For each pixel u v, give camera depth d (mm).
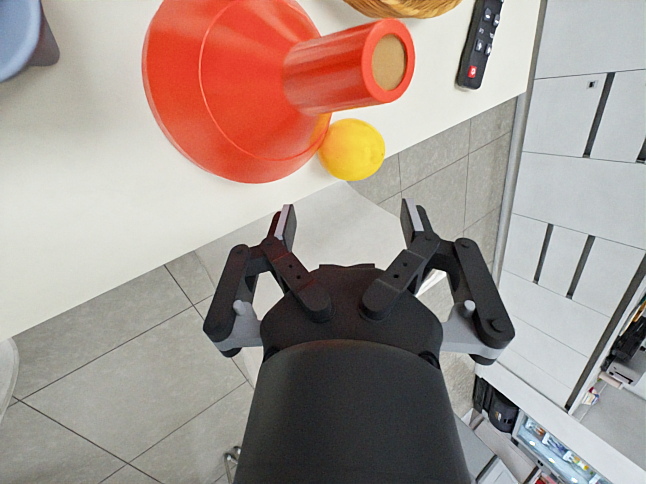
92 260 225
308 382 77
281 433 70
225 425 1425
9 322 211
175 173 233
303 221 622
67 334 887
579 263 1857
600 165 1496
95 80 187
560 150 1621
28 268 205
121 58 190
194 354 1167
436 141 1477
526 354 2572
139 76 199
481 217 2046
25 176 187
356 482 59
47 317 223
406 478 60
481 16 329
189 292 1053
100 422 1057
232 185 262
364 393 72
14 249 197
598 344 1998
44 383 904
